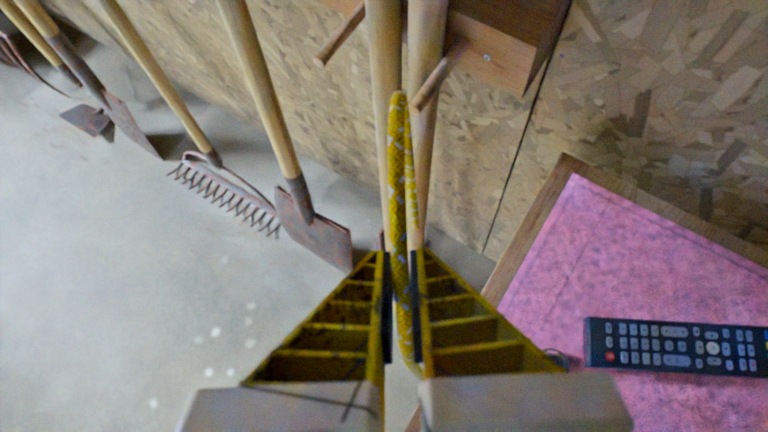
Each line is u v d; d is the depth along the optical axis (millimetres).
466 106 816
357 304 119
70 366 1488
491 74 566
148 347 1487
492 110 784
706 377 559
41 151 1700
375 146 1195
